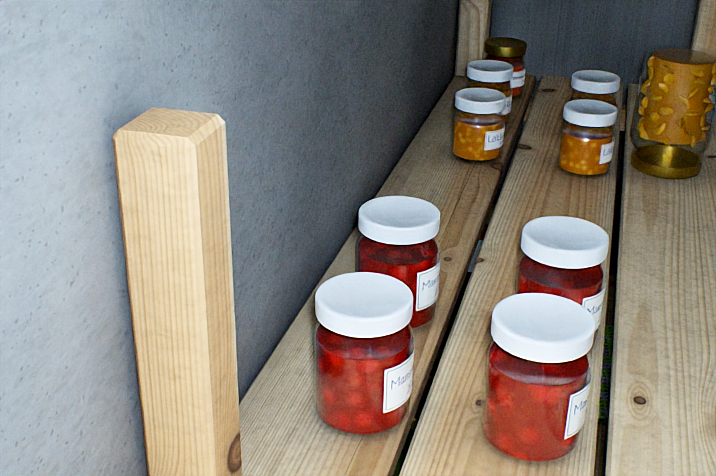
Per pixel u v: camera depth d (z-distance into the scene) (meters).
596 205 1.028
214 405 0.525
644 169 1.115
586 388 0.620
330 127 0.853
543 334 0.602
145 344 0.510
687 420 0.684
